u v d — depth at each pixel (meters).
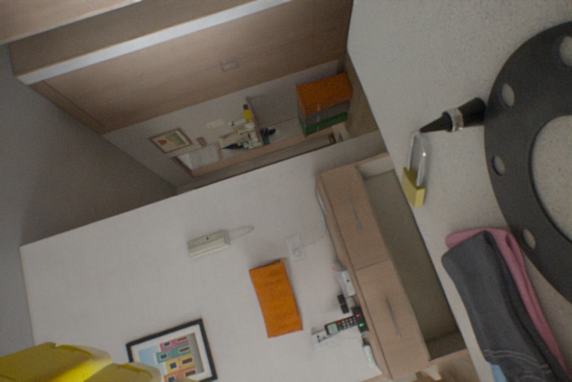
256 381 1.871
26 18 2.435
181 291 1.980
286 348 1.896
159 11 2.572
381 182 2.037
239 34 2.843
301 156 2.100
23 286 2.010
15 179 2.218
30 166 2.393
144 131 3.752
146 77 2.976
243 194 2.072
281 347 1.898
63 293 2.008
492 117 0.348
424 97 0.482
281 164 2.096
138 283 2.000
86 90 2.898
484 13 0.321
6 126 2.291
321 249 1.989
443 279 0.630
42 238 2.284
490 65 0.335
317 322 1.915
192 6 2.567
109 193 3.365
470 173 0.430
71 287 2.013
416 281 1.922
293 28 2.975
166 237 2.043
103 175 3.363
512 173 0.346
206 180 5.571
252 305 1.947
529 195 0.332
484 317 0.466
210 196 2.078
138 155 4.205
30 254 2.061
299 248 1.989
